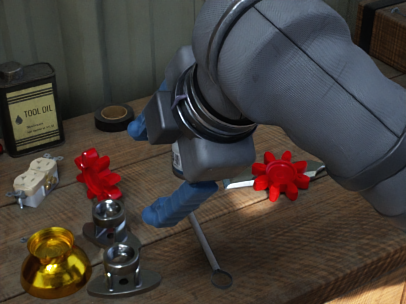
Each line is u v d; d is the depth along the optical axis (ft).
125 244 2.484
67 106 3.660
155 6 3.637
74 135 3.407
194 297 2.484
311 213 2.883
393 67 3.993
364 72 1.361
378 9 3.988
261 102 1.333
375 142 1.383
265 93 1.319
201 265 2.624
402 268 2.813
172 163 3.114
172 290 2.514
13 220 2.857
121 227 2.659
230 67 1.286
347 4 4.382
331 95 1.328
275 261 2.640
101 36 3.489
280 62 1.281
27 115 3.156
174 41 3.814
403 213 1.489
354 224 2.821
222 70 1.314
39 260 2.461
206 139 1.592
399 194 1.445
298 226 2.813
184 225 2.823
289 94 1.318
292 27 1.241
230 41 1.282
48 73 3.123
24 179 2.912
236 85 1.282
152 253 2.682
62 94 3.607
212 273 2.557
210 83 1.428
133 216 2.874
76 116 3.686
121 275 2.412
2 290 2.520
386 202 1.473
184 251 2.691
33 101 3.134
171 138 1.678
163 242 2.736
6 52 3.323
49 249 2.539
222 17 1.305
